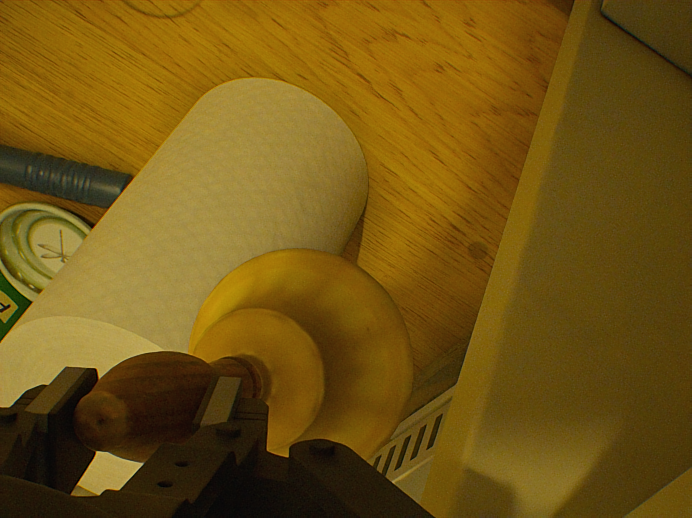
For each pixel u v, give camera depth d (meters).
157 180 0.533
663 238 0.349
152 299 0.460
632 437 0.279
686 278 0.340
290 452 0.192
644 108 0.400
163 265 0.476
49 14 0.623
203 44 0.607
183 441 0.234
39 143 0.691
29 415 0.202
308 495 0.190
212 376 0.250
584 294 0.307
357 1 0.563
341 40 0.581
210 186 0.524
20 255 0.749
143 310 0.454
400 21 0.563
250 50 0.601
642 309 0.317
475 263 0.655
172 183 0.526
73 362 0.468
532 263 0.304
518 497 0.245
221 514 0.177
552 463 0.258
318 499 0.181
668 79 0.427
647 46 0.437
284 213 0.538
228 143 0.554
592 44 0.412
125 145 0.671
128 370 0.227
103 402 0.214
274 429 0.315
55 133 0.681
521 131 0.586
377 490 0.178
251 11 0.584
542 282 0.301
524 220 0.324
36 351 0.470
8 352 0.476
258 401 0.236
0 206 0.739
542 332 0.287
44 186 0.676
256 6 0.581
